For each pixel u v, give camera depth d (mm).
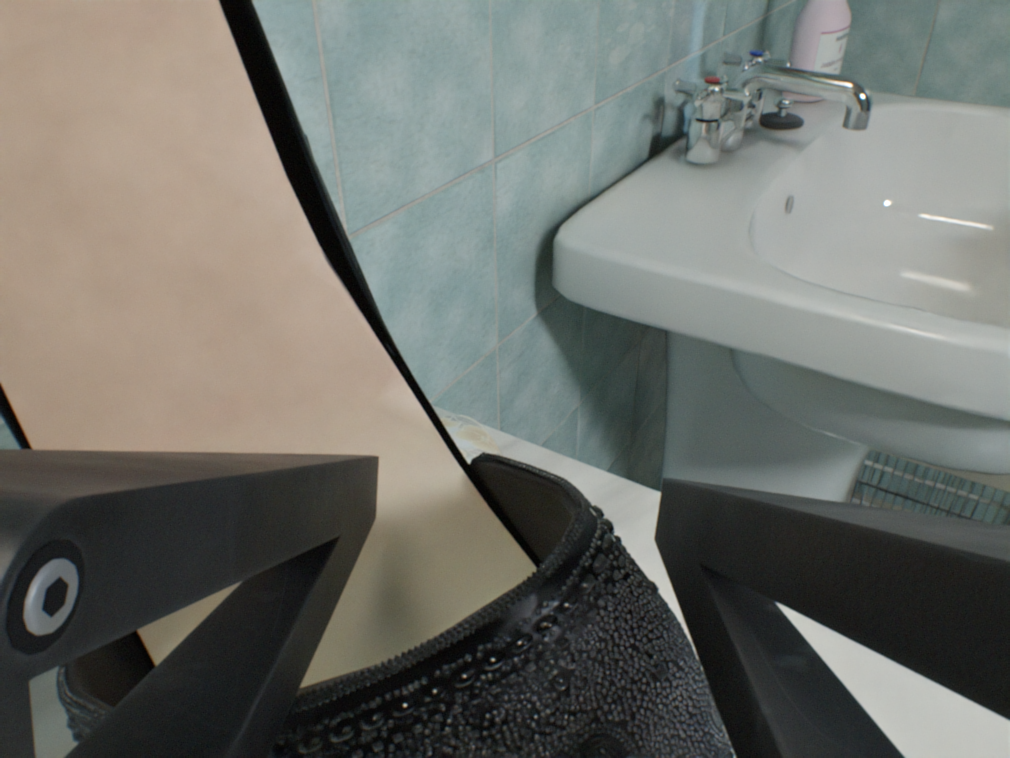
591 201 701
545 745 98
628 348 900
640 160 767
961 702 316
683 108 823
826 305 519
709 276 555
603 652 100
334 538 99
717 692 93
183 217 116
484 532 131
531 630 96
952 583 54
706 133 711
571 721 99
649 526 397
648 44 705
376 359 123
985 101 1140
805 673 86
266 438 121
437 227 515
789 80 713
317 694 90
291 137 119
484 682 94
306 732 92
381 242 471
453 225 530
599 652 100
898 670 328
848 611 66
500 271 602
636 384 965
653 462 1135
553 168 625
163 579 56
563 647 96
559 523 121
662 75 751
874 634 63
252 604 89
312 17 379
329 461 93
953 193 902
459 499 129
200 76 116
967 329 491
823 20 855
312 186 120
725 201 668
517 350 665
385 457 126
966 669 52
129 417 118
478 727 95
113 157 114
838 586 68
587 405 844
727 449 847
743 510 88
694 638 101
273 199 118
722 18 841
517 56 536
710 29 821
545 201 630
